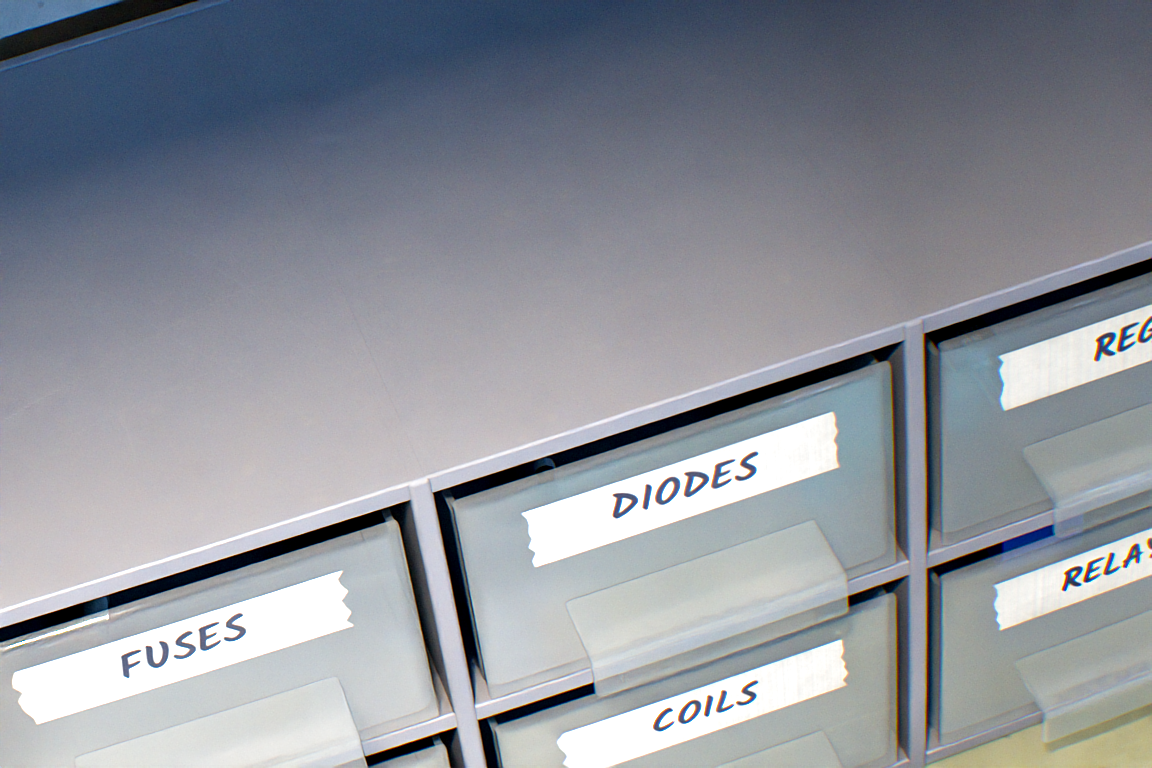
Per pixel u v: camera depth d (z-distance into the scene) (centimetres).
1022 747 47.2
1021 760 47.0
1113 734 46.8
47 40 54.7
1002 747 47.3
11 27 54.3
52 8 54.2
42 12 54.2
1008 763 47.0
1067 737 47.1
